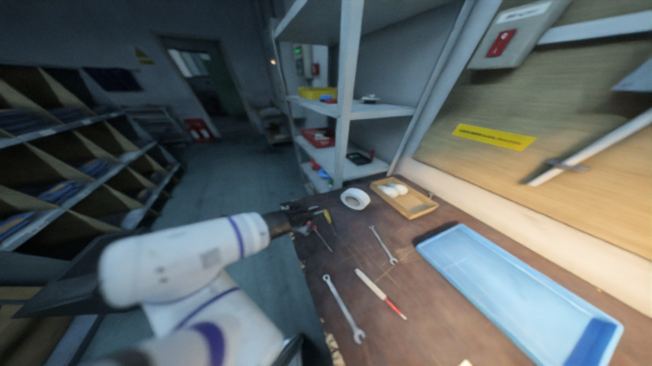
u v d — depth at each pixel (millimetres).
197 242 199
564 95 323
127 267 155
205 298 216
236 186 1925
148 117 2846
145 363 113
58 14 1852
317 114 1614
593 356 269
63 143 1079
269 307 893
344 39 346
